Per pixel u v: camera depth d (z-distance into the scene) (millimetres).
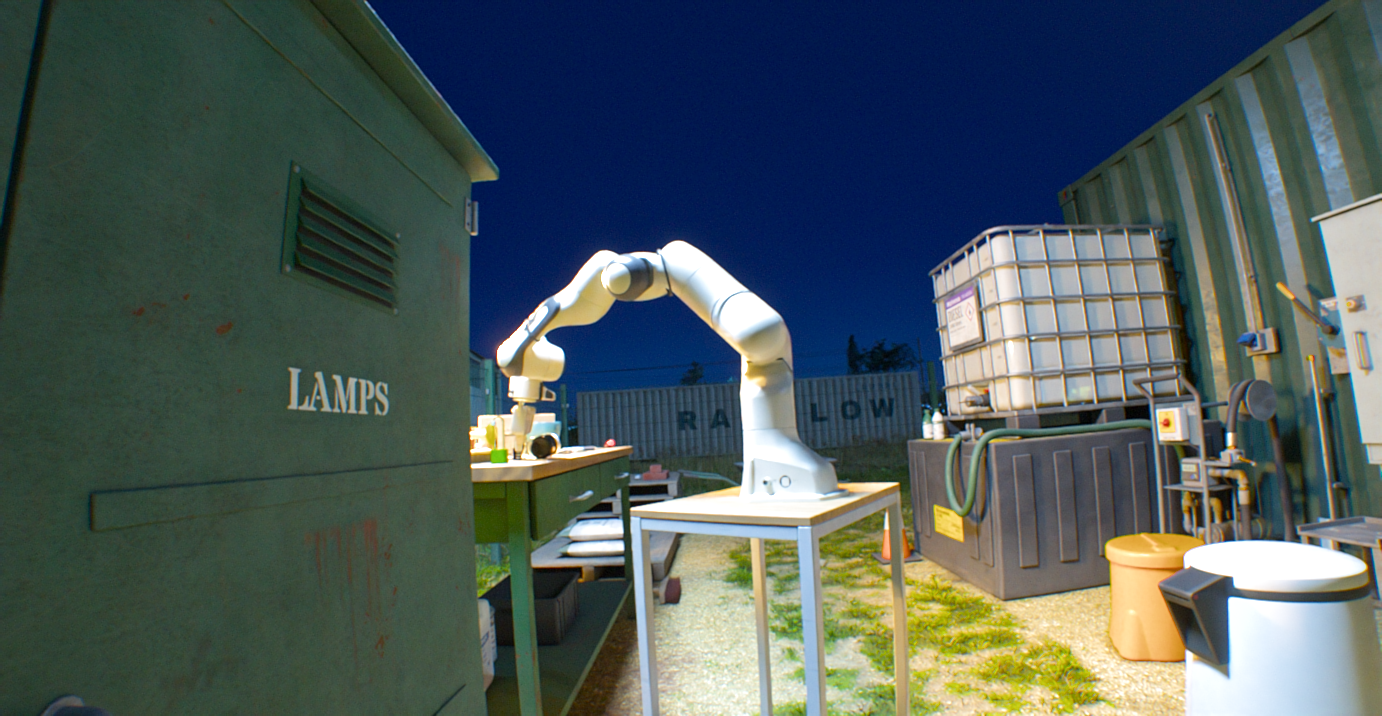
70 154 283
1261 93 2181
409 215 753
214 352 408
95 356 301
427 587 733
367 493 617
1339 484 1921
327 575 529
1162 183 2953
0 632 236
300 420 512
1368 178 1783
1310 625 740
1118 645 1752
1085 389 2766
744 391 1165
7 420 247
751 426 1137
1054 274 2845
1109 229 2934
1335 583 734
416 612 696
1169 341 2776
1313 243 2026
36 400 262
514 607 1222
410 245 754
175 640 339
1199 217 2699
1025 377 2787
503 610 1908
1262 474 2341
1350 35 1767
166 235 360
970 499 2622
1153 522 2516
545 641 1895
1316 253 2015
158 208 352
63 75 276
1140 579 1697
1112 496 2532
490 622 1768
